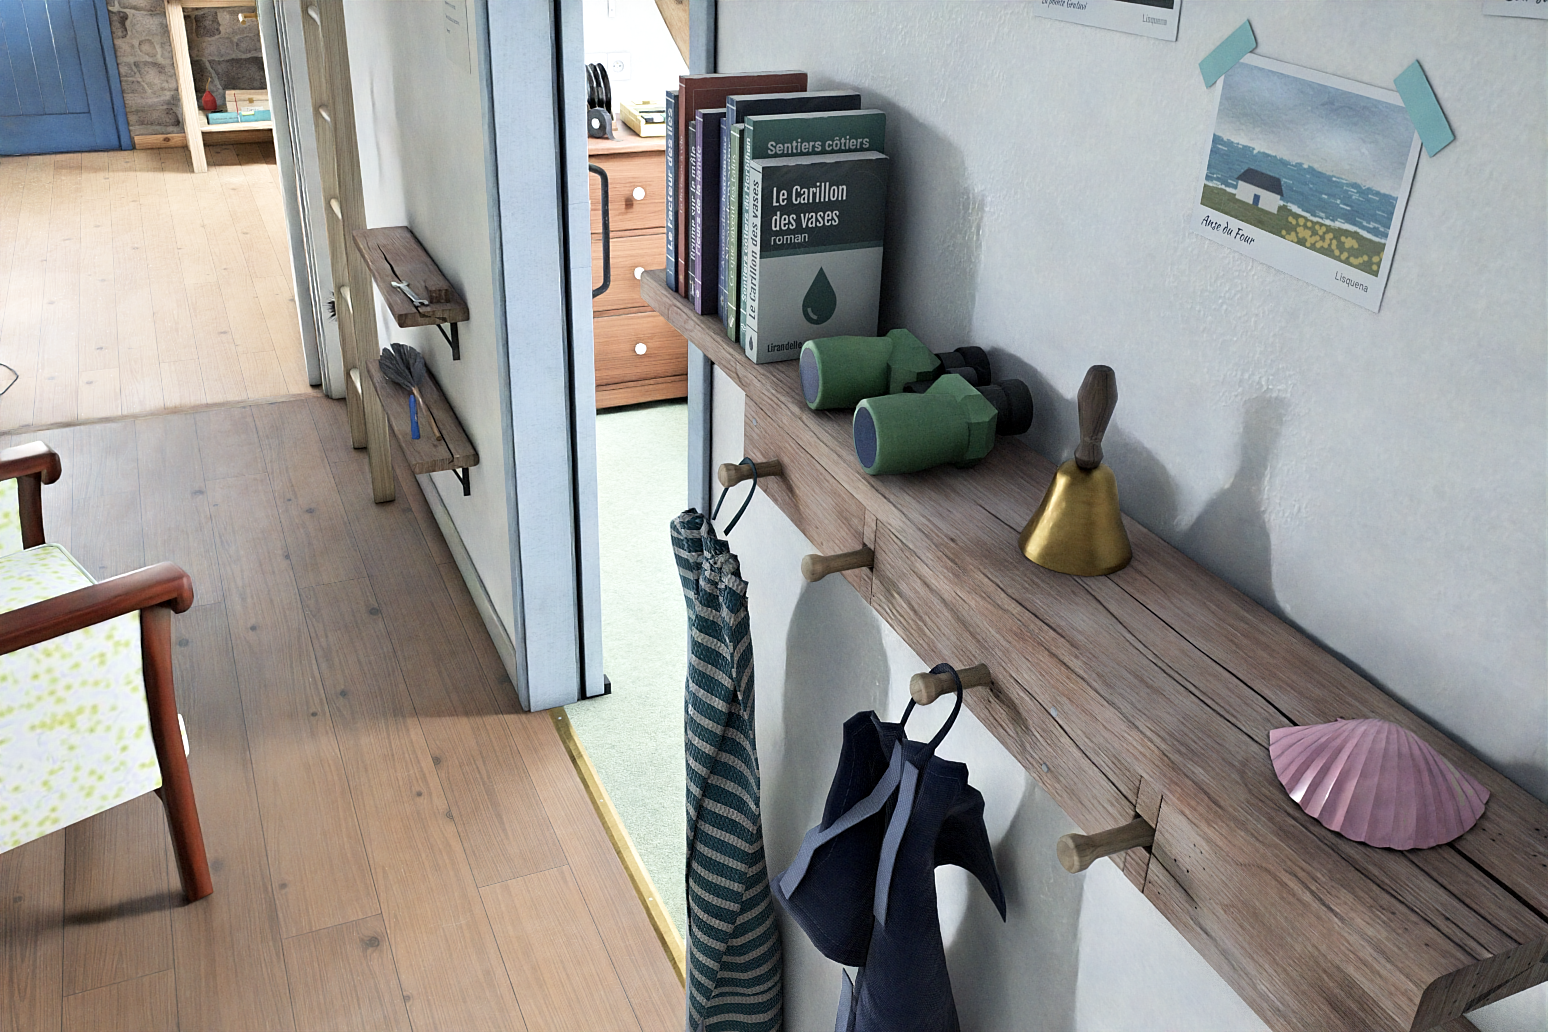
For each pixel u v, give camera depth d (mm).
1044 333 971
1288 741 670
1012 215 985
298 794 2705
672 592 3434
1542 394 620
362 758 2811
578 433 2717
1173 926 892
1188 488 855
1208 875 850
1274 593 800
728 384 1561
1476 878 599
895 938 1101
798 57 1262
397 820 2646
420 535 3656
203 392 4463
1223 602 803
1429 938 566
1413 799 620
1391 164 674
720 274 1196
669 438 4256
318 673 3074
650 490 3934
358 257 3498
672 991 2289
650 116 4095
